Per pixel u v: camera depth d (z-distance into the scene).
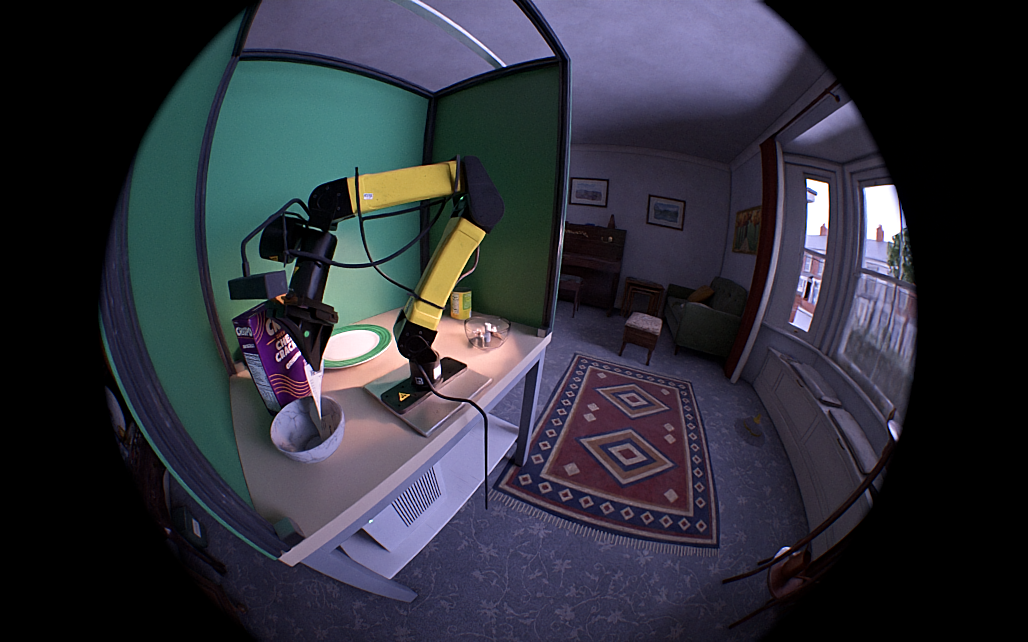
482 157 0.706
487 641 0.267
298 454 0.202
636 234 3.107
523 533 0.697
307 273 0.251
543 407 1.443
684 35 0.424
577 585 0.471
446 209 0.848
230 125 0.168
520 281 0.786
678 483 0.829
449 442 0.407
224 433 0.174
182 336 0.122
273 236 0.216
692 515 0.640
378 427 0.352
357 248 0.693
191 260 0.184
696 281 2.832
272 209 0.399
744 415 1.187
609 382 1.702
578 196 3.345
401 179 0.295
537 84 0.521
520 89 0.552
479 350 0.641
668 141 2.087
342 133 0.486
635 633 0.222
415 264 0.943
